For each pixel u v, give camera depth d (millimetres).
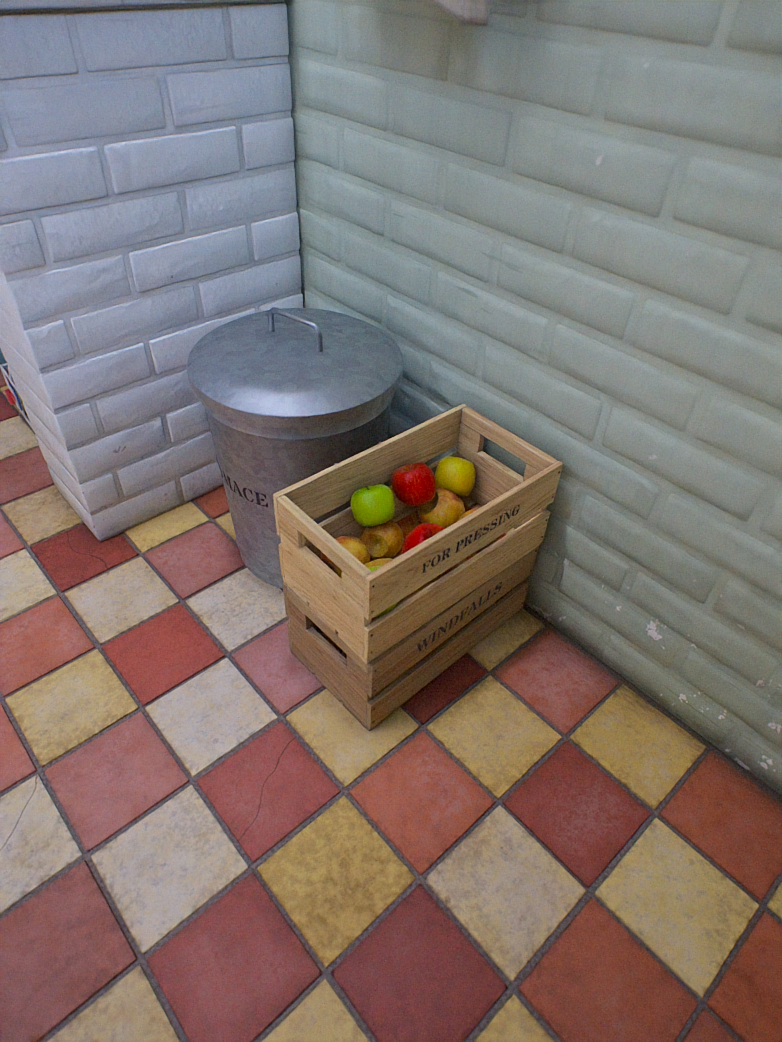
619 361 856
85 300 1042
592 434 939
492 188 887
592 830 924
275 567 1194
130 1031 747
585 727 1042
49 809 923
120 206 1004
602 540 1011
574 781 976
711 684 974
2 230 917
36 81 861
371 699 979
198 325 1198
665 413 839
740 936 838
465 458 1125
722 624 916
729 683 949
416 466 1034
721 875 888
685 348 783
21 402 1658
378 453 997
